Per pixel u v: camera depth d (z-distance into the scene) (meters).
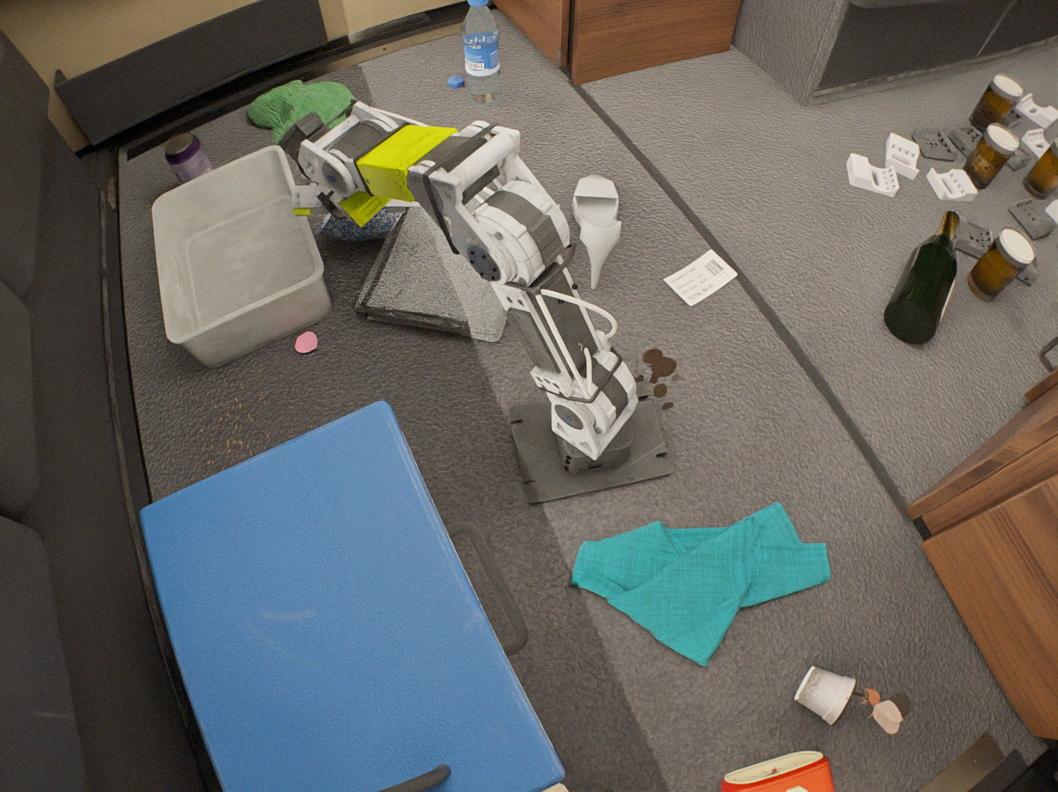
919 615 0.650
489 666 0.430
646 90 1.077
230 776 0.381
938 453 0.748
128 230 0.931
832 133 1.042
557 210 0.493
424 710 0.414
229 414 0.772
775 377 0.800
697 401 0.784
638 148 0.996
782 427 0.767
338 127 0.583
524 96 1.063
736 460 0.747
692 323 0.838
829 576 0.670
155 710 0.481
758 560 0.681
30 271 0.511
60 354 0.586
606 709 0.616
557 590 0.677
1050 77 1.224
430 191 0.462
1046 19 1.148
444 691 0.421
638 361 0.810
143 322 0.841
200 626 0.435
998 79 1.006
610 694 0.623
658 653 0.643
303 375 0.799
